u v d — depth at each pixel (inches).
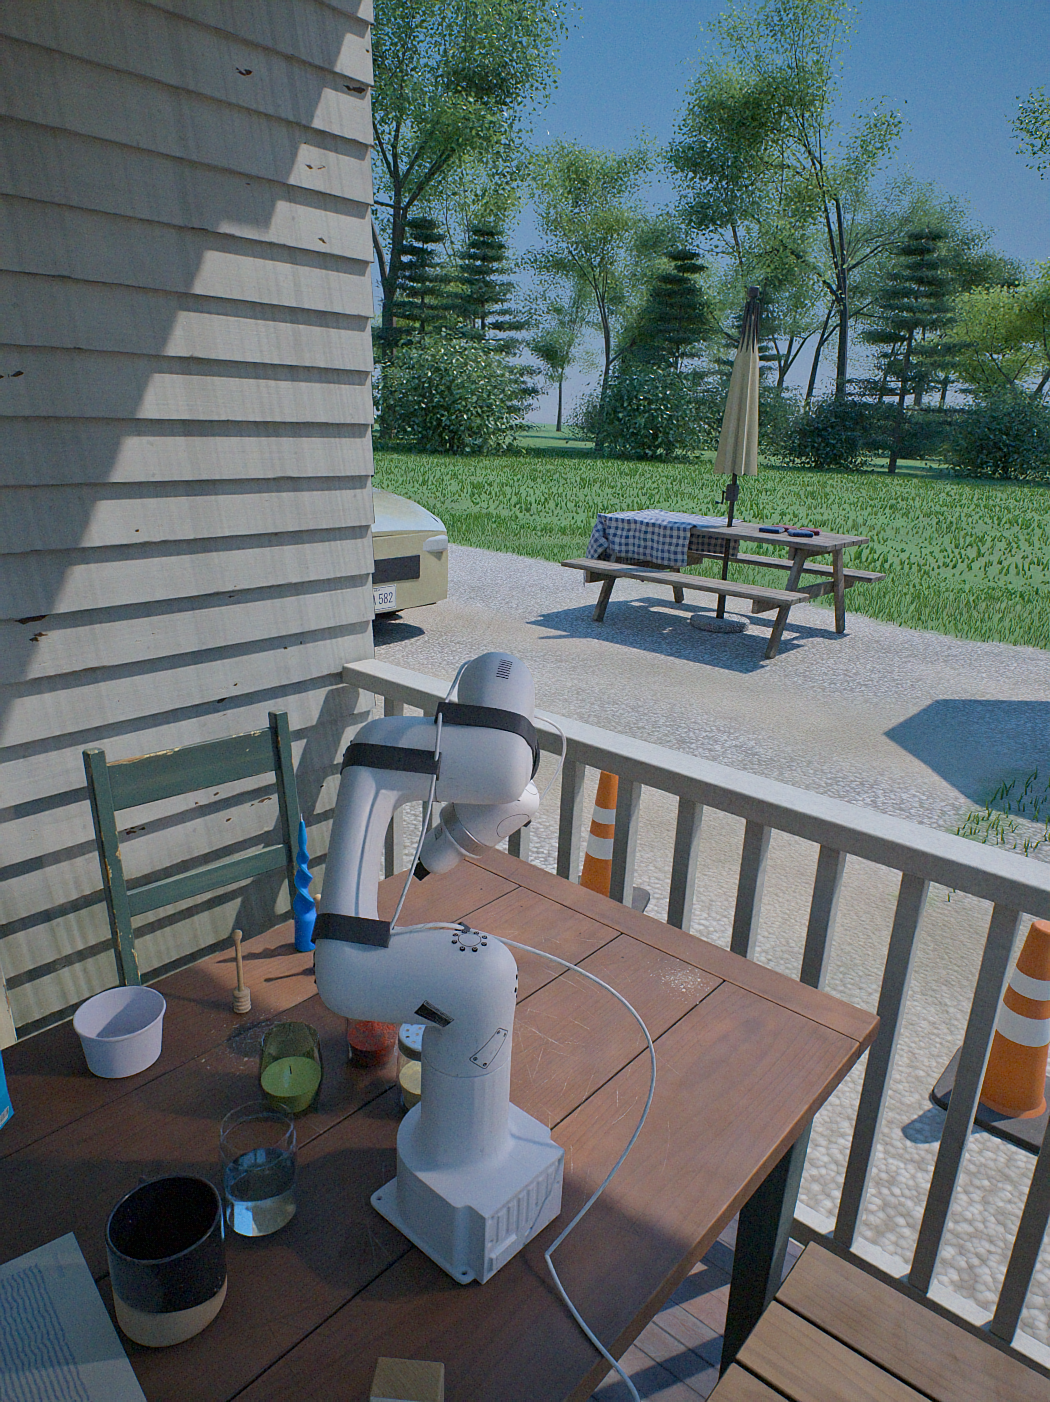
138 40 58.07
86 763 59.41
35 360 58.04
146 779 62.07
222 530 70.55
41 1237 31.45
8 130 53.94
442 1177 31.15
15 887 64.57
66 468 60.76
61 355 59.20
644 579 245.83
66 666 63.69
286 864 70.30
